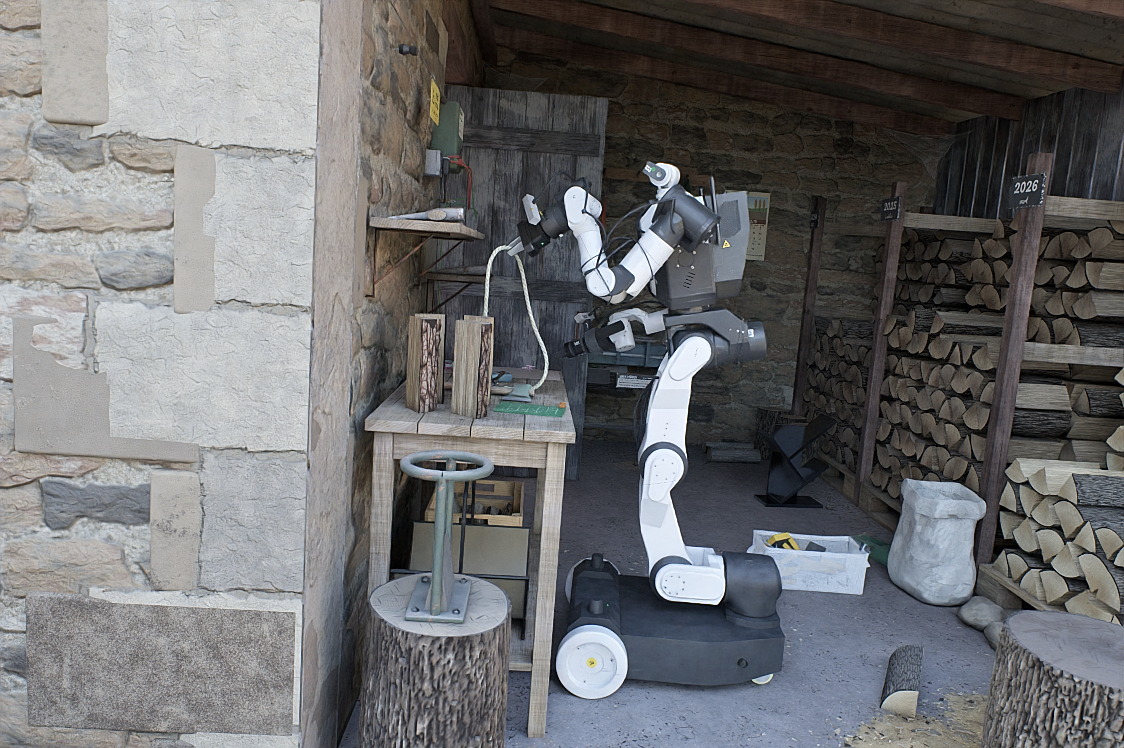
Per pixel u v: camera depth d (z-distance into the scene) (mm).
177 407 1485
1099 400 3269
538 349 4380
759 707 2303
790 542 3294
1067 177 4068
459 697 1627
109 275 1458
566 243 4306
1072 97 4069
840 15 3645
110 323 1459
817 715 2284
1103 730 1735
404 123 2439
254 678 1564
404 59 2354
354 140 1720
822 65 4426
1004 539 3114
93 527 1528
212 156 1426
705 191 5388
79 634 1538
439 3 2992
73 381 1472
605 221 5371
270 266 1456
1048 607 2813
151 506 1512
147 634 1543
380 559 1993
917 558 3142
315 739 1731
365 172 1887
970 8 3500
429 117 2886
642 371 5536
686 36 4378
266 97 1415
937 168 5417
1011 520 3071
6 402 1480
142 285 1463
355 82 1694
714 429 5609
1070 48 3721
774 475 4446
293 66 1410
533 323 2414
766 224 5408
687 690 2366
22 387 1470
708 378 5552
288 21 1399
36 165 1430
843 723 2252
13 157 1420
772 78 5220
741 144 5342
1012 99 4490
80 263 1456
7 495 1515
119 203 1447
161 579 1531
